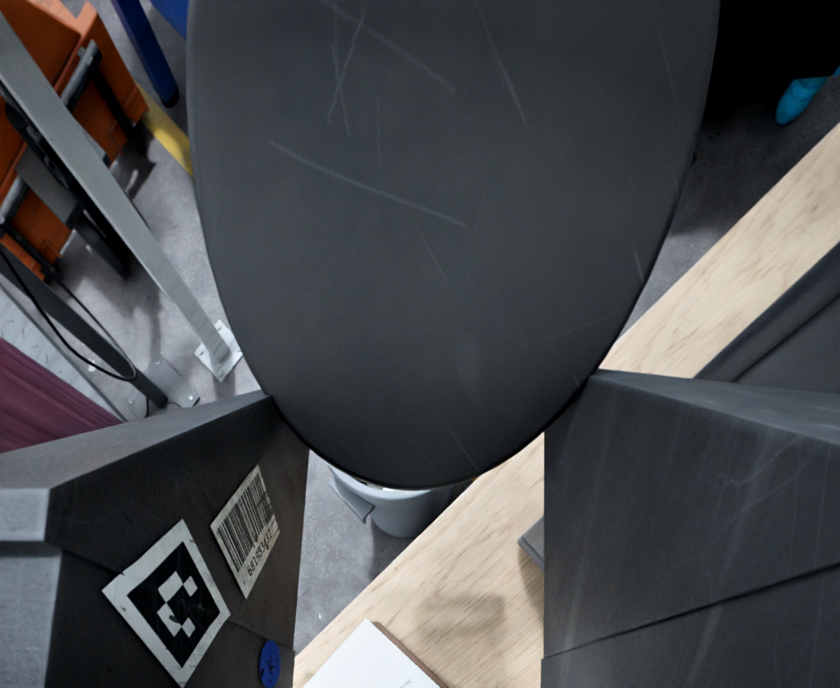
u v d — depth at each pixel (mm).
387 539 1171
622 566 55
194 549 50
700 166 919
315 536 1204
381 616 317
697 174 922
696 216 935
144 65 1007
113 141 1061
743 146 901
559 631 78
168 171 1106
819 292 69
